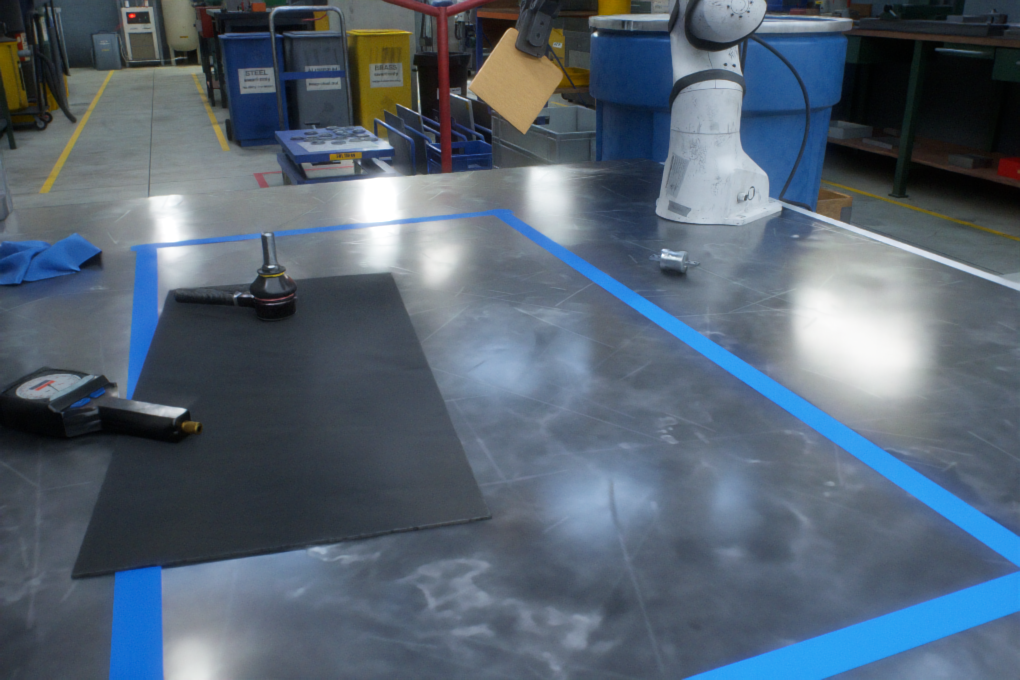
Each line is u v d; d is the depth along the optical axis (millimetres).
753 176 1427
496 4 5469
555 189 1638
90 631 516
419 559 583
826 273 1158
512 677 482
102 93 9650
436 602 542
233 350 913
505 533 610
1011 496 649
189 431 722
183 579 563
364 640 510
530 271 1169
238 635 514
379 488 661
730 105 1348
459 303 1053
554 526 618
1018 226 4137
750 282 1123
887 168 5455
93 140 6608
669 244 1289
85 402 743
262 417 770
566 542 600
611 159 2106
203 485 665
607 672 486
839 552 587
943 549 589
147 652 500
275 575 567
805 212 1482
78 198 4761
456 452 712
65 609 534
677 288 1102
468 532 612
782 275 1150
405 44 6402
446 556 586
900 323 986
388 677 483
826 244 1288
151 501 644
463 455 707
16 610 533
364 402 798
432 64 6578
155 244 1301
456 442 727
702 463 699
